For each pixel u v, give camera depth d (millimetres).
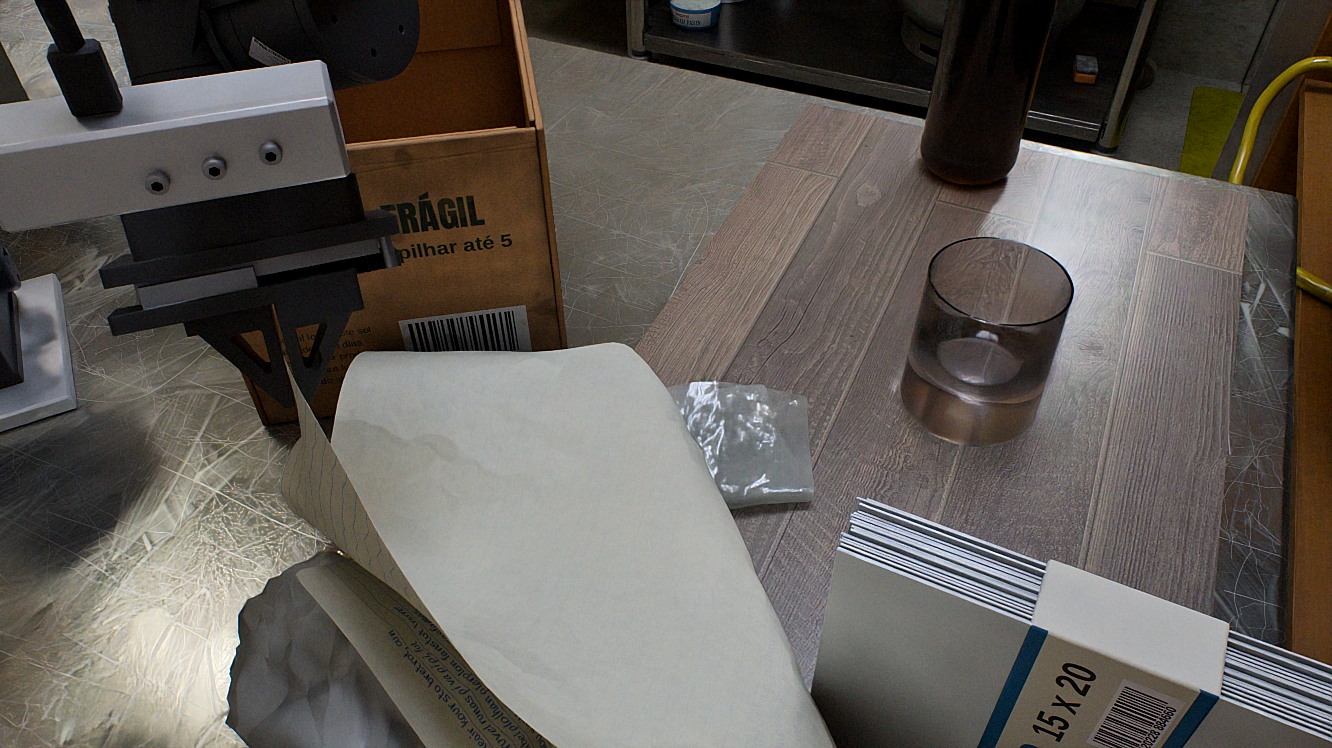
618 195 794
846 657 406
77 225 774
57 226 774
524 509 511
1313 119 1262
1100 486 577
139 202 273
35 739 479
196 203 369
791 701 409
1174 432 605
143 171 268
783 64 2059
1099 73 2005
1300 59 1347
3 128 259
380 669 411
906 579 356
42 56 973
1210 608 519
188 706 490
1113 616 343
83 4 1055
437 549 499
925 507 567
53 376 638
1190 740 342
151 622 523
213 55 365
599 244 749
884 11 2215
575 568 475
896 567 359
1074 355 654
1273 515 563
